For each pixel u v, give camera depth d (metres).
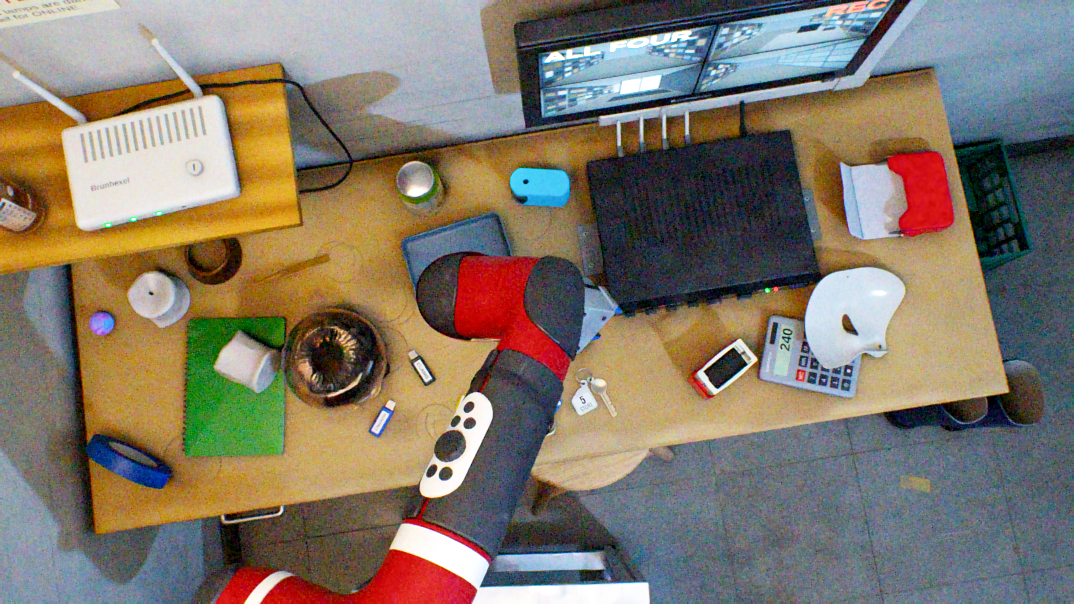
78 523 1.601
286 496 1.610
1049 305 2.336
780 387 1.603
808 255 1.579
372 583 0.933
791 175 1.598
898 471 2.296
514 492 0.971
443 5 1.188
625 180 1.608
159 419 1.636
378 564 2.315
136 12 1.093
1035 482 2.281
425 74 1.382
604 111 1.405
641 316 1.628
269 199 1.246
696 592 2.277
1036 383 1.979
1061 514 2.268
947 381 1.593
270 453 1.609
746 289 1.575
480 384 1.005
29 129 1.272
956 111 1.960
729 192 1.598
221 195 1.220
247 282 1.663
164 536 1.930
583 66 1.228
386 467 1.610
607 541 2.301
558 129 1.679
